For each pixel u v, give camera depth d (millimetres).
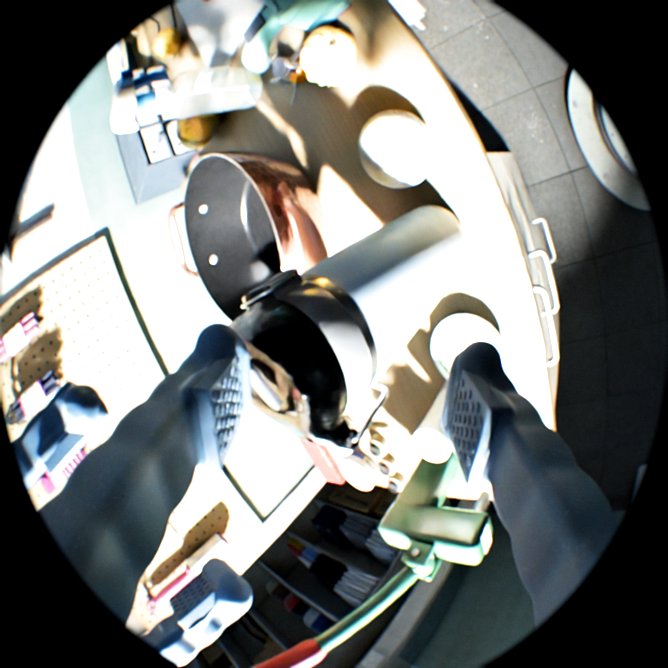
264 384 154
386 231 228
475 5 574
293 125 361
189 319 615
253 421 682
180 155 487
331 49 222
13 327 299
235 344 101
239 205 484
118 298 495
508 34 578
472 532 274
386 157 246
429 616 1033
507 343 315
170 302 590
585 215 738
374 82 268
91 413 83
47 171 376
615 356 825
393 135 231
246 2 269
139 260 548
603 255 743
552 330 345
